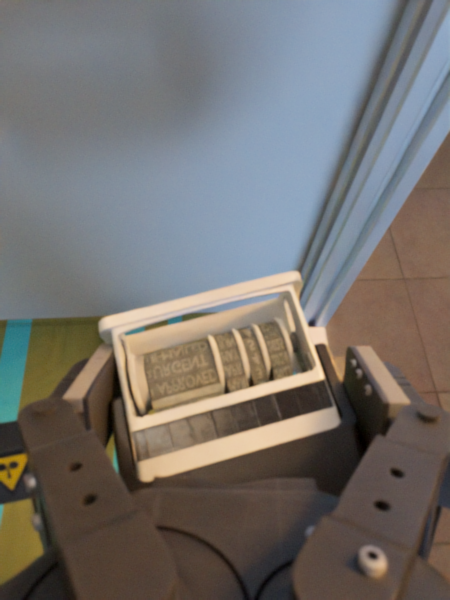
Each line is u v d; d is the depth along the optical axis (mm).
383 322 1447
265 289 140
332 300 351
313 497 78
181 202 279
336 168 259
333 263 299
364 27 184
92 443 83
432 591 61
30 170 246
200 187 267
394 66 190
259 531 71
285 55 194
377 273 1533
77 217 286
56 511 67
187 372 135
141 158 243
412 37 178
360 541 59
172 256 335
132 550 58
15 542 335
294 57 195
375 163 215
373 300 1483
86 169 248
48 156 238
